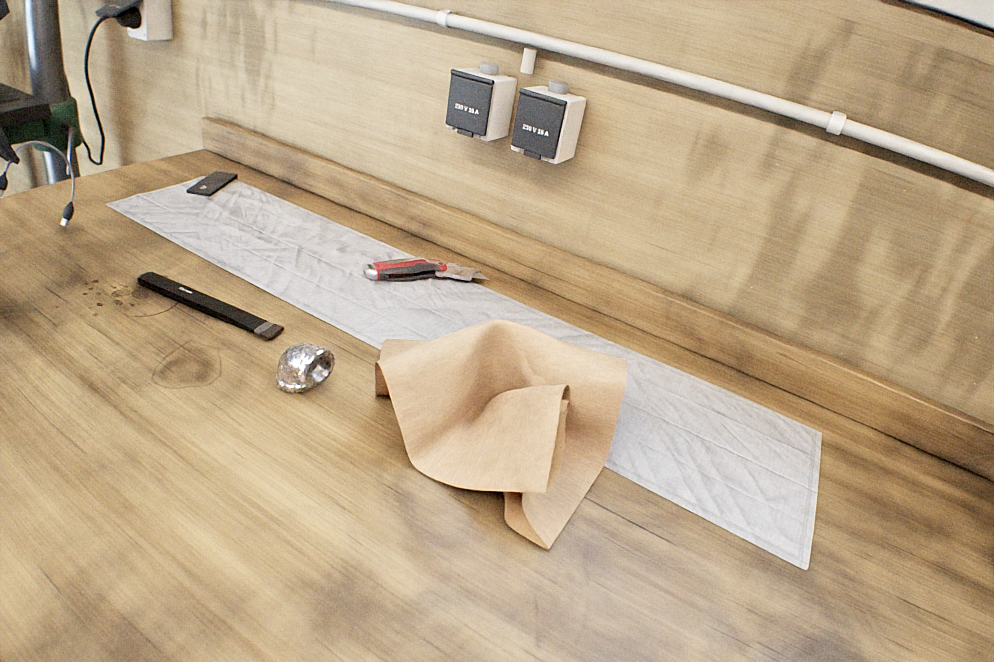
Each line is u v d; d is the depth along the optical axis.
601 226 0.760
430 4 0.746
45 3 0.960
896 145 0.543
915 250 0.591
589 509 0.485
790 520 0.510
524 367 0.524
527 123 0.684
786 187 0.632
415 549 0.422
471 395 0.537
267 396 0.528
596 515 0.481
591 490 0.504
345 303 0.682
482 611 0.390
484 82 0.688
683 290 0.741
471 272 0.780
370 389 0.563
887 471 0.598
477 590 0.403
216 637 0.337
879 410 0.648
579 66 0.688
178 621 0.339
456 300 0.736
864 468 0.596
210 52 0.979
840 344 0.671
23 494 0.385
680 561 0.455
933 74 0.519
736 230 0.679
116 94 1.172
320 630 0.356
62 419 0.453
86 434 0.446
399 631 0.366
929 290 0.599
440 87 0.791
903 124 0.550
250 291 0.670
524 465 0.446
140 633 0.327
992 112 0.505
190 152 1.021
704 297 0.731
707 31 0.605
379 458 0.490
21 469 0.402
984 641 0.423
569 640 0.382
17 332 0.529
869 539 0.508
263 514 0.421
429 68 0.787
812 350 0.673
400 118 0.844
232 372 0.546
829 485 0.563
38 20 0.967
